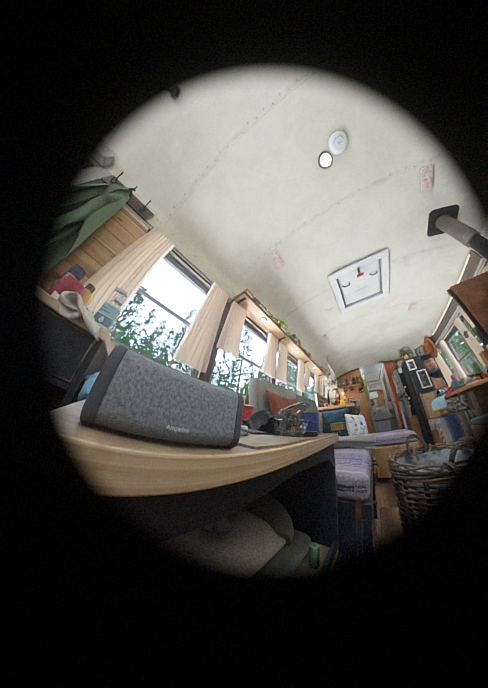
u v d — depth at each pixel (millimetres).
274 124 577
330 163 713
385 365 3036
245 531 261
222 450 133
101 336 256
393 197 777
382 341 2380
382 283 1411
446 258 913
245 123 570
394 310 1707
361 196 842
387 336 2229
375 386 5233
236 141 641
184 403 125
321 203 933
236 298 1186
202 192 827
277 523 296
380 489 823
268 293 1513
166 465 75
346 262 1300
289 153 701
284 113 529
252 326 1419
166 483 69
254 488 144
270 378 1390
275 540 242
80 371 203
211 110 496
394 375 2518
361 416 1615
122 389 87
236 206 939
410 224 874
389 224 939
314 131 590
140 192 661
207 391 150
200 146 630
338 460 552
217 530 226
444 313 1301
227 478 107
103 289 436
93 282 403
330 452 411
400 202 784
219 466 107
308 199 920
